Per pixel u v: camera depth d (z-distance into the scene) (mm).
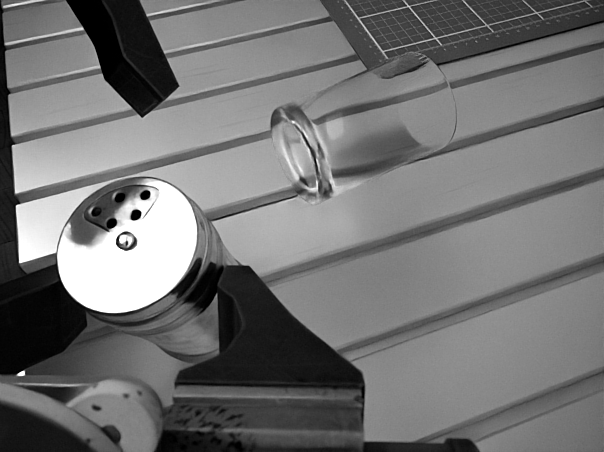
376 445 102
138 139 369
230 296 156
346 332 282
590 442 249
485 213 342
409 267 305
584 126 370
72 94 397
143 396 86
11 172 1316
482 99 388
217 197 337
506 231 319
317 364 116
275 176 347
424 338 280
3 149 1363
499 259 308
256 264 308
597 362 271
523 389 263
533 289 309
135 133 372
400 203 333
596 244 313
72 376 90
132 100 195
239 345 125
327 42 430
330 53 422
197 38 436
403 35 430
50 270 178
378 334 283
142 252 163
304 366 115
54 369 273
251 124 376
